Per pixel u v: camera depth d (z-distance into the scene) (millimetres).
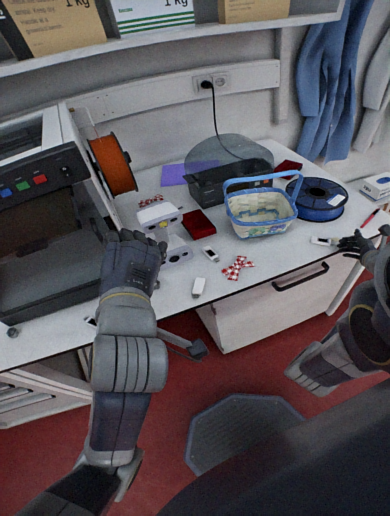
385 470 62
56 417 1302
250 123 1207
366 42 1024
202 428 1033
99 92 809
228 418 1053
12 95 755
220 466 110
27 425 1274
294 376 450
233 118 1157
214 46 859
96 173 680
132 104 887
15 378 766
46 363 1085
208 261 824
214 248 855
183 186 1086
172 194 1058
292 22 607
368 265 627
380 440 69
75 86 815
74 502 241
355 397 126
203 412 1083
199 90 917
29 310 694
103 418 262
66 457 1159
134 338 278
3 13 466
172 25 626
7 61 584
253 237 869
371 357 219
